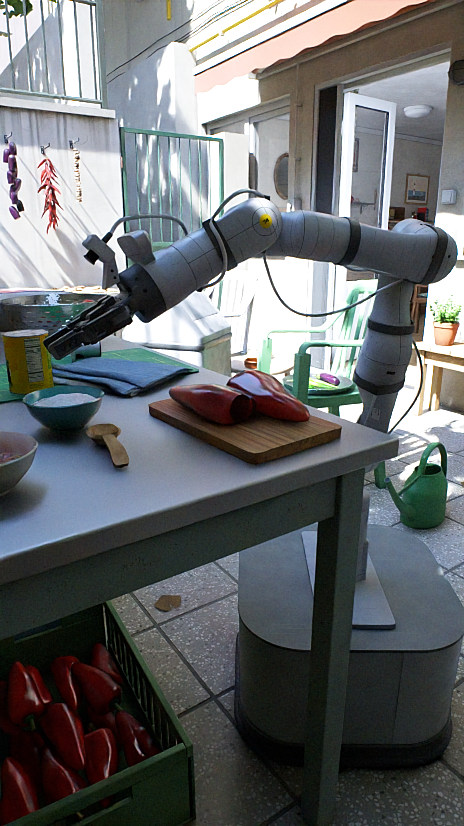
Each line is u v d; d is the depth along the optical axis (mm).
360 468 688
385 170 4409
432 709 1028
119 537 509
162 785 900
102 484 585
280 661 1000
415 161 7449
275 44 3220
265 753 1073
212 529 625
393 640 995
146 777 875
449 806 982
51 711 1051
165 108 5147
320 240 767
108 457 658
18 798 894
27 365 902
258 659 1032
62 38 4045
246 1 4269
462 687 1257
